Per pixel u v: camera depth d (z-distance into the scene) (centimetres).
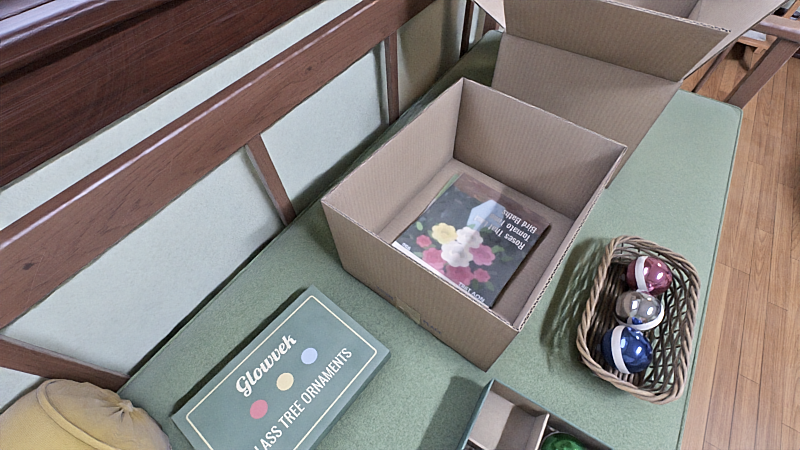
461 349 53.4
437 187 74.5
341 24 59.8
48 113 36.3
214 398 49.0
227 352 56.2
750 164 145.8
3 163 35.2
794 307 111.1
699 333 60.6
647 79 56.4
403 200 69.4
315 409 48.4
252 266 66.5
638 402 52.8
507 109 62.2
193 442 46.1
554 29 54.8
